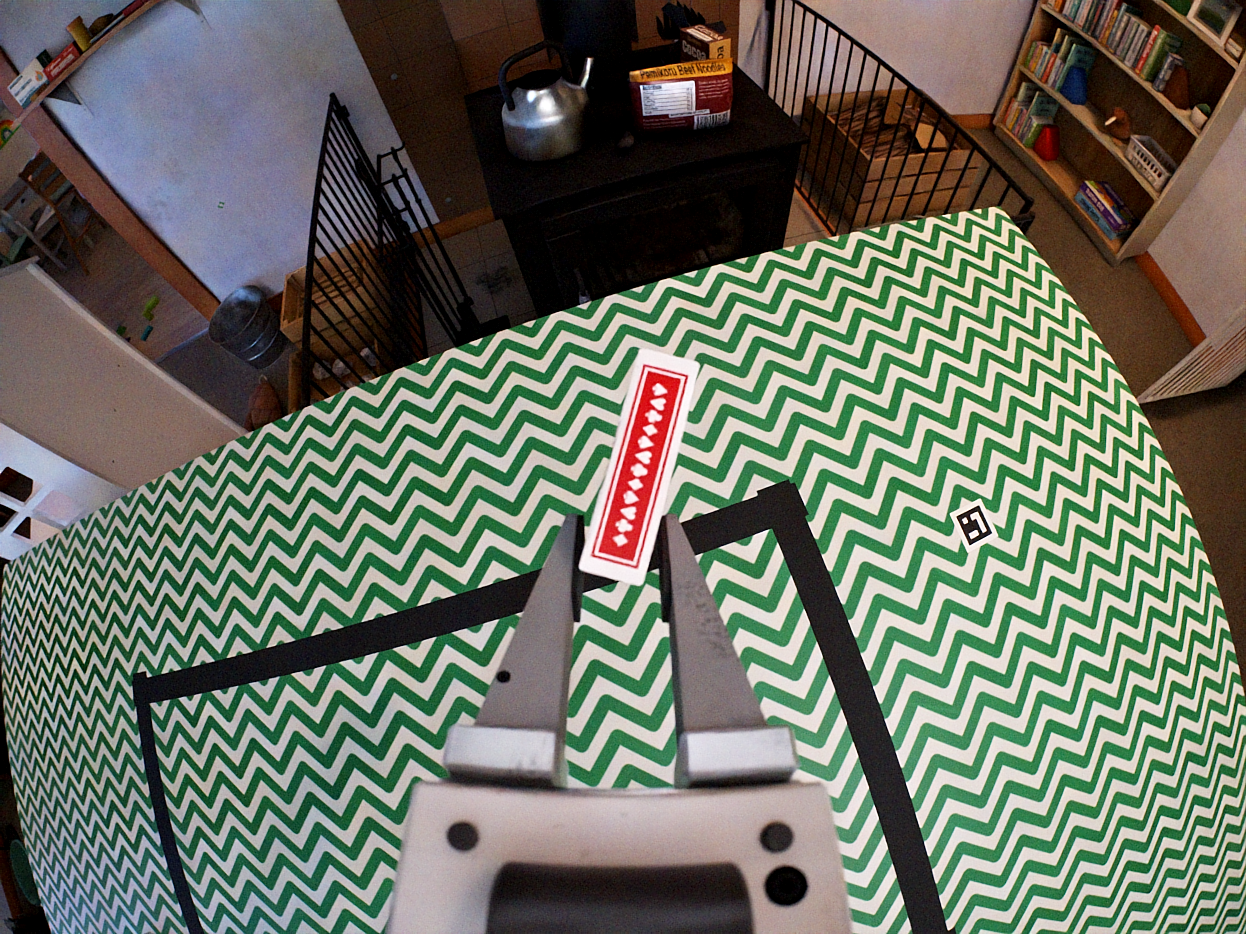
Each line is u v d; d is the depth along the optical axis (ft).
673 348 1.915
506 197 3.026
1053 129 5.257
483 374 1.958
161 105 3.128
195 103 3.318
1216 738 1.055
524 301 5.553
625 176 2.991
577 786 1.404
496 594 1.646
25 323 1.978
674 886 0.230
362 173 2.995
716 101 2.878
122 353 3.044
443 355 2.014
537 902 0.218
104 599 1.777
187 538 1.843
